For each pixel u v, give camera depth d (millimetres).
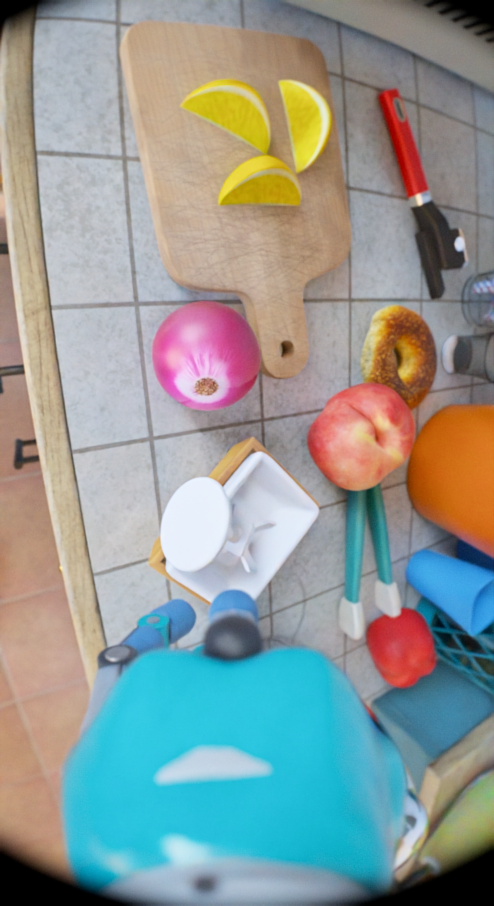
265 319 326
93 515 309
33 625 1186
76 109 249
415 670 440
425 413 465
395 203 388
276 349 336
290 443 383
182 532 283
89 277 276
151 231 289
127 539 326
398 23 299
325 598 446
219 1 272
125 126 266
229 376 264
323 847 58
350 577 433
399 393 397
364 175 365
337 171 330
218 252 297
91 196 266
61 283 269
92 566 317
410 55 364
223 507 267
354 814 65
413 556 499
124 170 272
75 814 69
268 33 279
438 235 394
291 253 325
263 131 283
